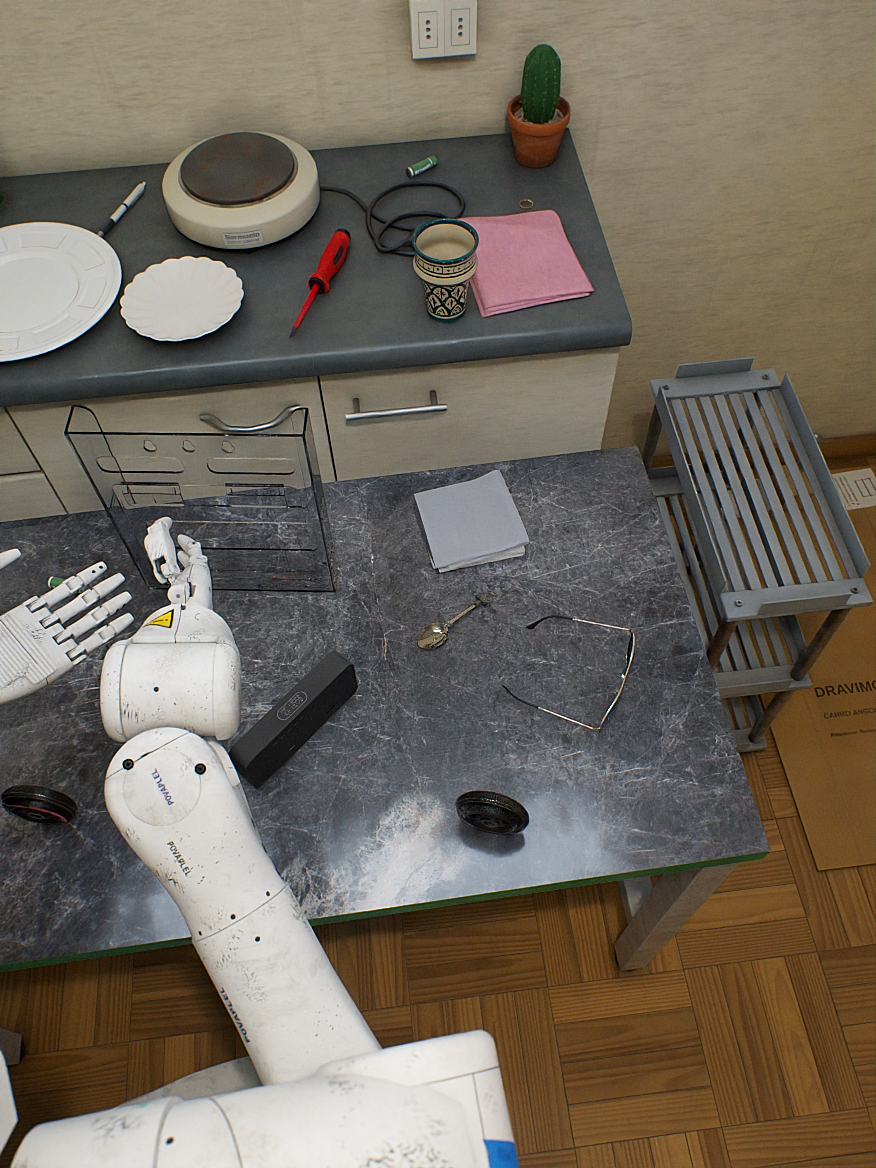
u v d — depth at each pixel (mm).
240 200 1247
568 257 1274
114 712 684
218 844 673
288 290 1259
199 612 776
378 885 990
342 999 688
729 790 1038
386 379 1280
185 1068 1569
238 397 1276
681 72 1391
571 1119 1519
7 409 1253
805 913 1683
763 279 1748
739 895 1701
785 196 1598
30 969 1657
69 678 1127
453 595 1179
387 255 1293
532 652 1134
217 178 1271
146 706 689
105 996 1631
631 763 1057
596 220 1324
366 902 981
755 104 1448
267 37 1280
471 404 1341
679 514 1744
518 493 1263
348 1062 453
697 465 1464
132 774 667
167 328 1205
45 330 1207
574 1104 1530
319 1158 396
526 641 1142
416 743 1074
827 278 1765
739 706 1825
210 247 1309
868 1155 1485
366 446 1391
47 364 1193
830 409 2091
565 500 1255
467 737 1077
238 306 1203
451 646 1141
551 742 1072
